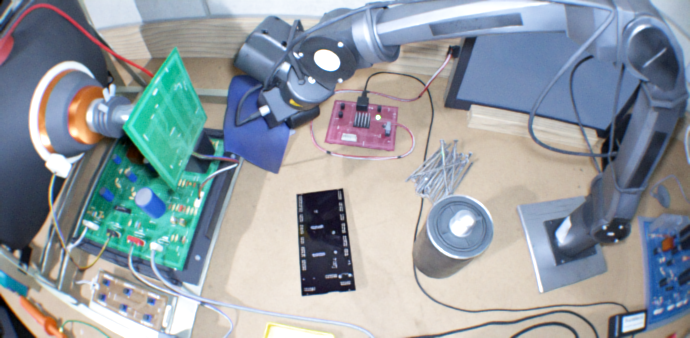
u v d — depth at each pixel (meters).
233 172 0.498
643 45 0.149
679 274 0.401
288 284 0.449
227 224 0.494
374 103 0.621
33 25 0.250
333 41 0.276
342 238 0.473
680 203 0.501
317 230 0.483
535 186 0.531
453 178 0.522
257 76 0.350
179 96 0.303
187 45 0.670
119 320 0.376
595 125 0.555
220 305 0.428
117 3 0.576
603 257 0.444
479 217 0.371
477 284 0.447
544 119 0.565
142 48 0.683
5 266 0.299
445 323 0.419
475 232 0.365
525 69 0.491
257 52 0.330
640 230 0.473
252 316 0.423
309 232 0.482
